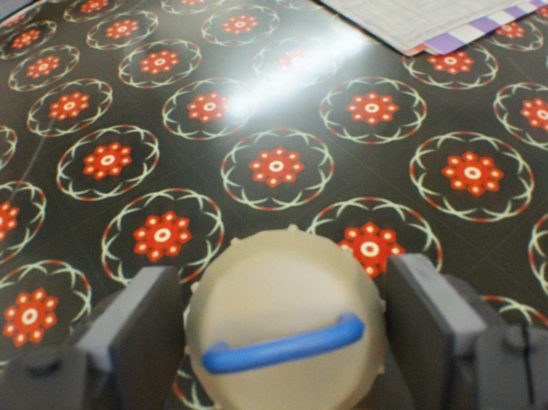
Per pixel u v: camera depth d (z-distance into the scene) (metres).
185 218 0.217
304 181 0.223
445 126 0.237
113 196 0.232
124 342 0.066
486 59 0.272
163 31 0.338
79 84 0.305
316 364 0.087
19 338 0.184
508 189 0.205
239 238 0.205
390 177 0.218
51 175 0.248
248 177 0.230
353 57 0.287
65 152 0.260
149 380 0.076
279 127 0.252
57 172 0.249
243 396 0.087
